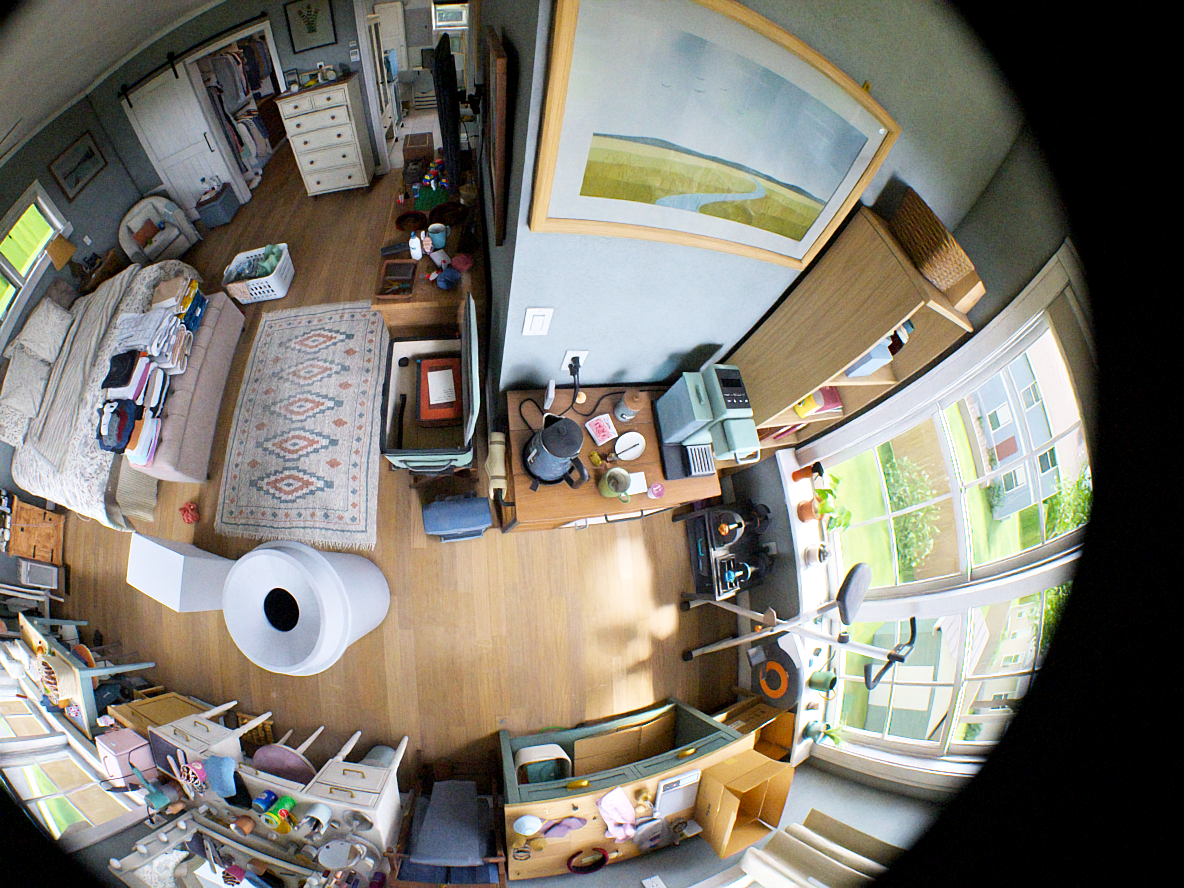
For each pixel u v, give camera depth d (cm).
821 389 97.6
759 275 69.9
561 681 144.1
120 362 127.3
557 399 120.0
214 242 295.5
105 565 144.9
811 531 110.1
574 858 46.9
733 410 86.2
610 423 115.5
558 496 105.5
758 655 94.0
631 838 51.9
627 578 168.7
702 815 49.2
